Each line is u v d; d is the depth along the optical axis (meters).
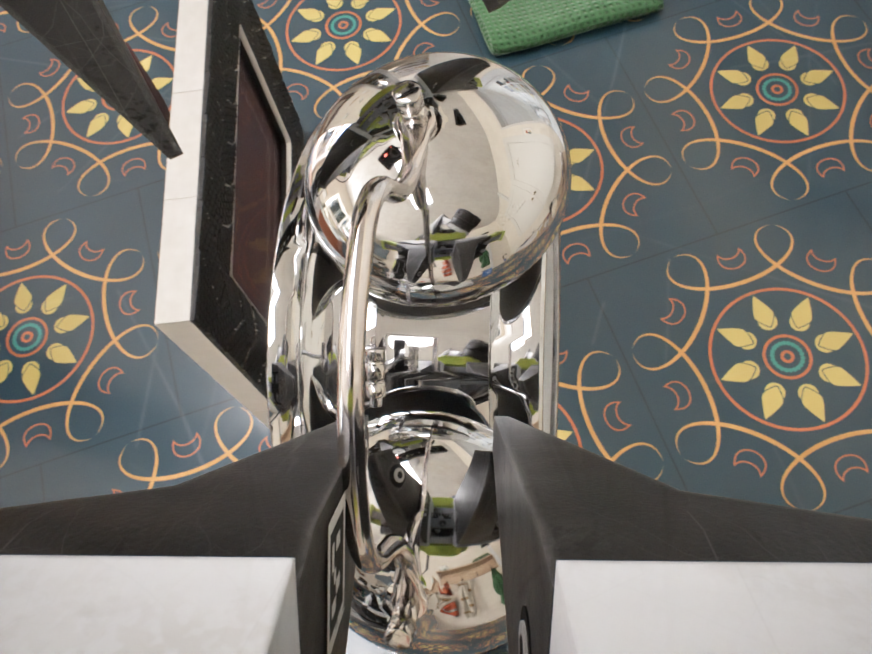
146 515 0.070
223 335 0.298
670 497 0.078
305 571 0.064
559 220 0.128
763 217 0.451
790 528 0.069
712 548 0.065
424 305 0.129
